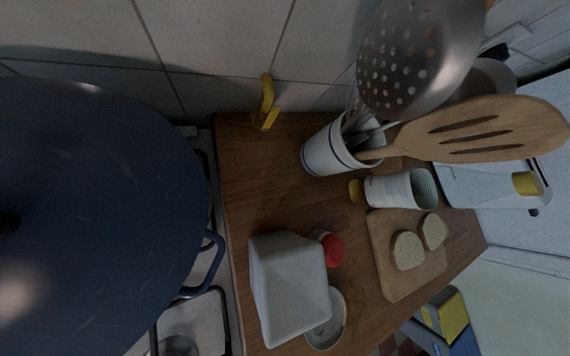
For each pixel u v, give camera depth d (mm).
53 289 108
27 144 119
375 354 1271
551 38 328
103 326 116
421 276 420
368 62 138
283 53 224
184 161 162
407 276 402
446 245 513
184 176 158
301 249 210
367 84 147
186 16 156
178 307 283
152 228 136
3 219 96
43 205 113
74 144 128
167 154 156
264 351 273
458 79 92
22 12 129
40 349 103
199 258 310
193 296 158
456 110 120
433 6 87
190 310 288
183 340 273
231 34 182
